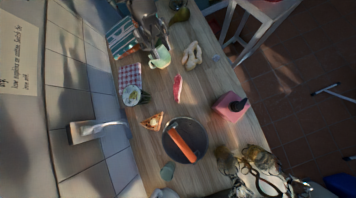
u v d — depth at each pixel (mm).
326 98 979
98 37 565
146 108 497
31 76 235
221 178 387
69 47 370
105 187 306
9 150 167
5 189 152
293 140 1025
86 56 441
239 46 1276
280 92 1113
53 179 206
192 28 487
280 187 333
